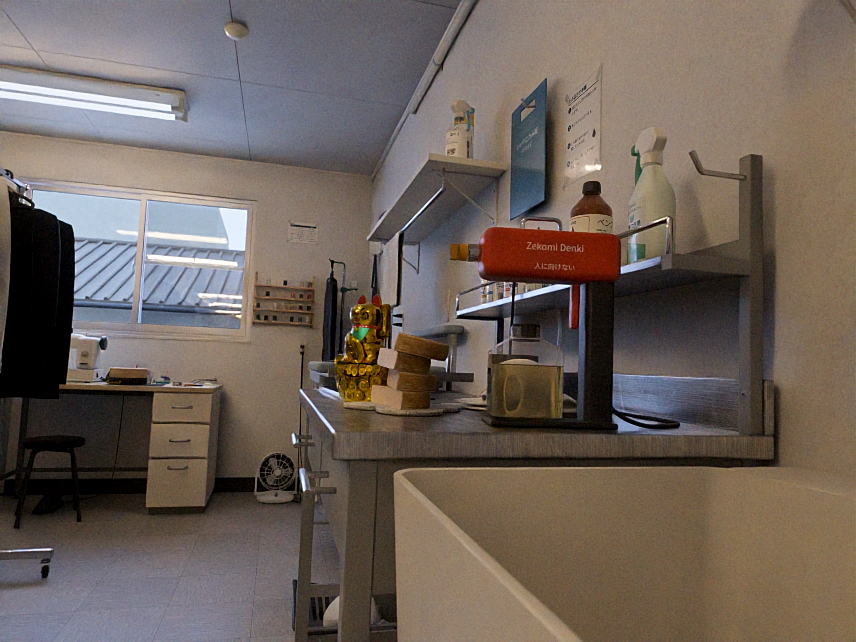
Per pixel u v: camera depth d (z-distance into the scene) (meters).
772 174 0.792
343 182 4.449
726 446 0.729
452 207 2.181
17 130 3.862
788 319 0.754
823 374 0.701
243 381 4.182
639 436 0.699
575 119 1.346
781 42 0.790
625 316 1.109
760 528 0.611
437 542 0.396
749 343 0.754
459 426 0.707
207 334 4.160
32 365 2.194
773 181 0.790
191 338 4.099
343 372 1.076
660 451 0.705
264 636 1.992
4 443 3.717
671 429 0.780
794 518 0.574
